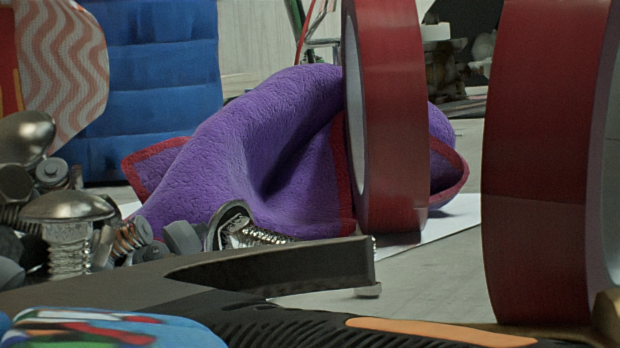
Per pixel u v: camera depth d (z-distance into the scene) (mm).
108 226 442
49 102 807
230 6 1999
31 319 106
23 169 440
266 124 589
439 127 626
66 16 763
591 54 301
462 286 454
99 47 776
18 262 448
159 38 866
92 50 780
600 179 313
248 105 585
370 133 526
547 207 305
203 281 290
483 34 2018
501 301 323
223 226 498
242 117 581
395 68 526
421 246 544
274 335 233
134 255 476
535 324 324
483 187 309
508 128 305
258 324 238
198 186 550
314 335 227
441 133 627
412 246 537
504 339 213
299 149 625
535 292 317
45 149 444
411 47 528
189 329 108
